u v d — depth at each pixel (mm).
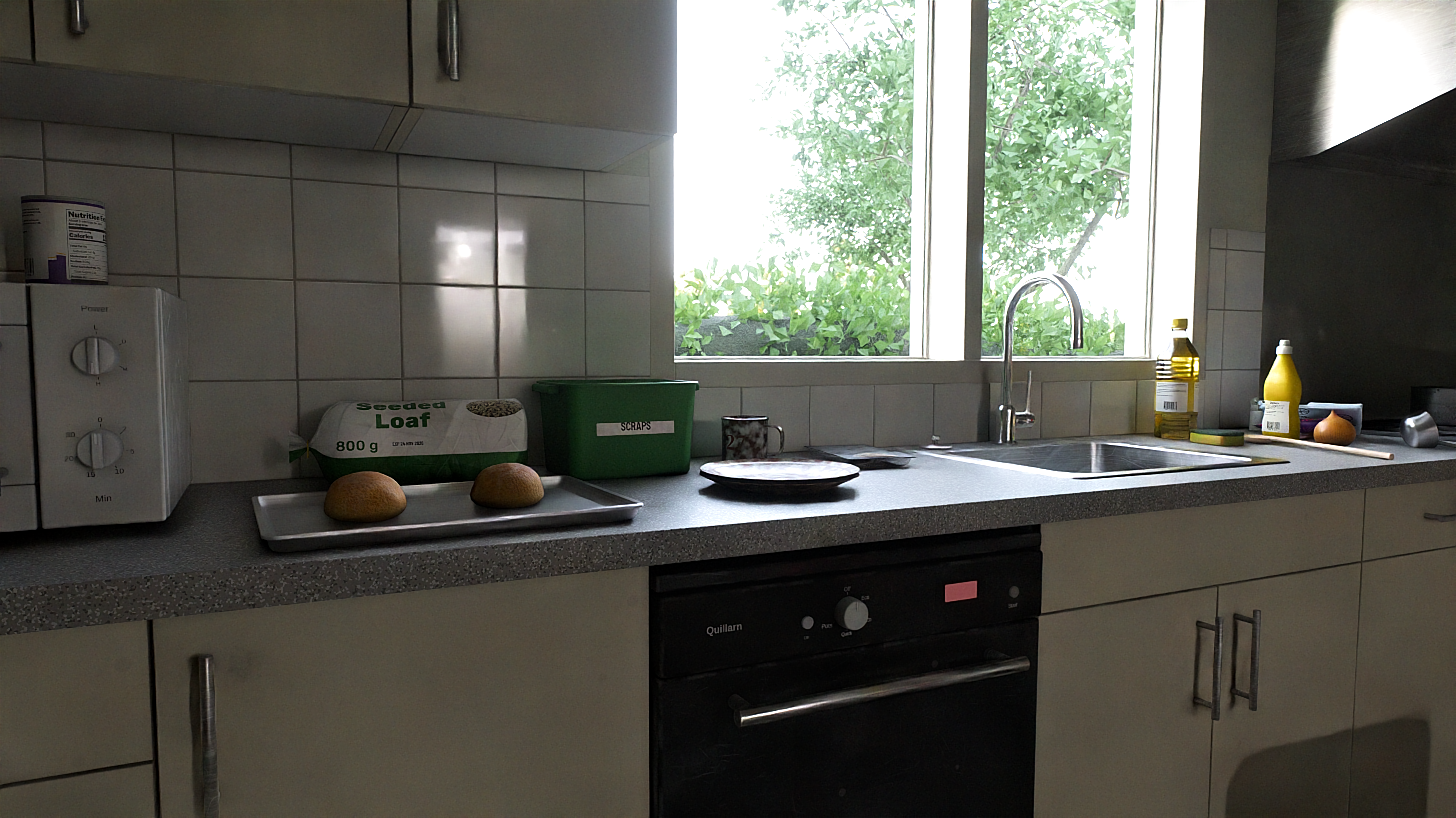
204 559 892
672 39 1318
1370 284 2639
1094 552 1406
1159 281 2403
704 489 1344
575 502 1204
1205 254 2324
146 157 1322
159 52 1048
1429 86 2077
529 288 1578
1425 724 1847
